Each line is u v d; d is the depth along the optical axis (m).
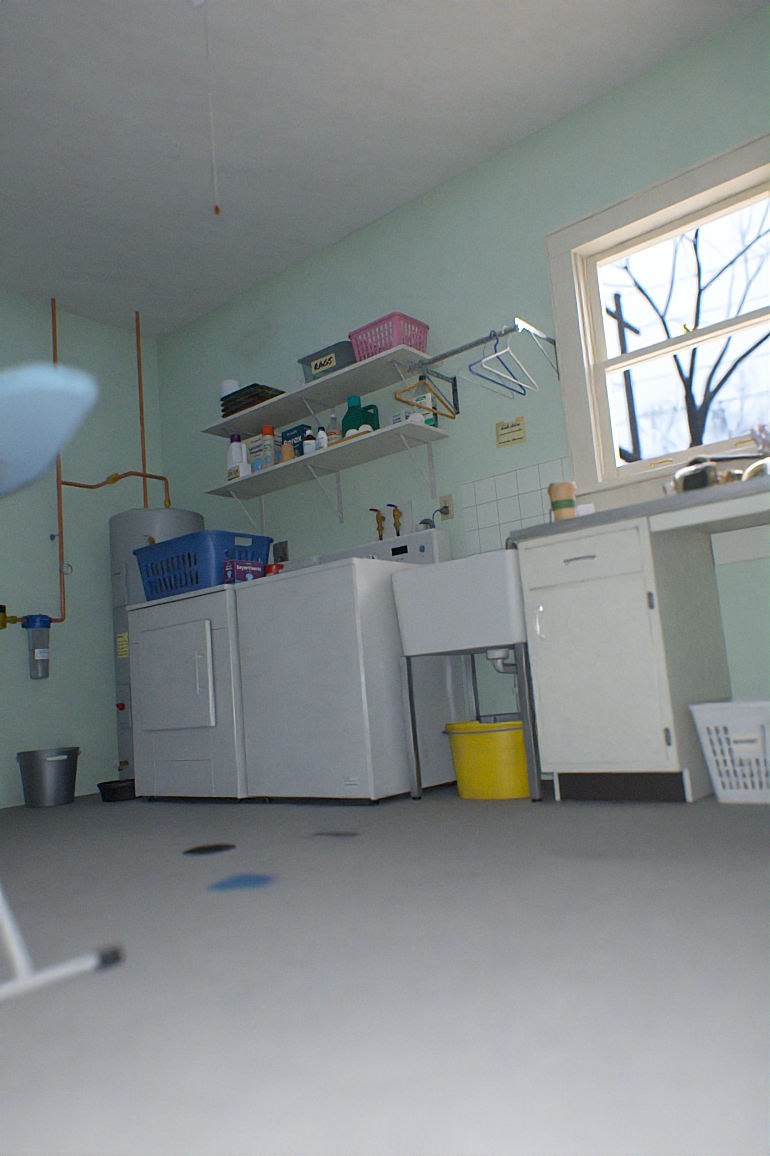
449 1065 0.889
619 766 2.580
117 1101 0.871
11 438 1.366
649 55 3.202
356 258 4.223
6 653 4.245
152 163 3.586
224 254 4.354
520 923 1.393
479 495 3.670
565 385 3.414
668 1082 0.813
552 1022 0.979
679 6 2.977
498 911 1.478
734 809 2.318
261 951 1.358
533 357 3.540
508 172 3.668
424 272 3.939
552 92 3.359
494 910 1.486
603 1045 0.906
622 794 2.647
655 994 1.037
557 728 2.707
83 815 3.502
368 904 1.605
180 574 3.811
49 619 4.309
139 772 3.853
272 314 4.605
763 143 2.965
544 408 3.493
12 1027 1.110
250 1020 1.064
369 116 3.408
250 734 3.429
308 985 1.177
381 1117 0.792
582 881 1.644
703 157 3.120
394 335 3.687
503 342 3.639
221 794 3.481
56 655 4.453
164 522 4.423
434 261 3.904
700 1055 0.864
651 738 2.508
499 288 3.666
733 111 3.058
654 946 1.219
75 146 3.439
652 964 1.144
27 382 1.162
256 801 3.481
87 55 2.973
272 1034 1.013
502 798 2.919
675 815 2.301
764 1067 0.827
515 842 2.106
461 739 3.015
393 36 3.004
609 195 3.355
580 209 3.434
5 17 2.785
